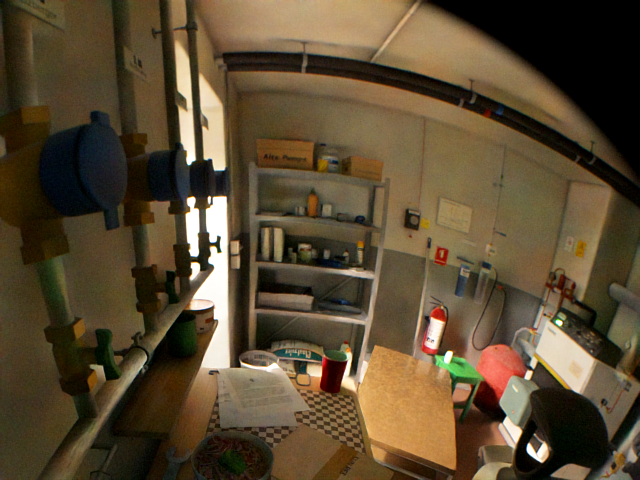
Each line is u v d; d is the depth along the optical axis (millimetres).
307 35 537
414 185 1585
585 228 987
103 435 589
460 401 2541
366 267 2097
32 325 352
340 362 931
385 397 1776
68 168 146
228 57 717
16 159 143
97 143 147
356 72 709
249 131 1581
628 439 1248
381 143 1419
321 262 1985
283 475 777
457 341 2395
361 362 2416
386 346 2641
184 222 537
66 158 141
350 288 2359
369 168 1411
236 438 776
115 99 331
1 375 318
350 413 944
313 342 2790
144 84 386
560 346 1373
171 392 686
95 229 427
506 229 1522
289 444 850
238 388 1039
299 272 2367
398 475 1736
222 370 1122
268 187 1902
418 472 1744
